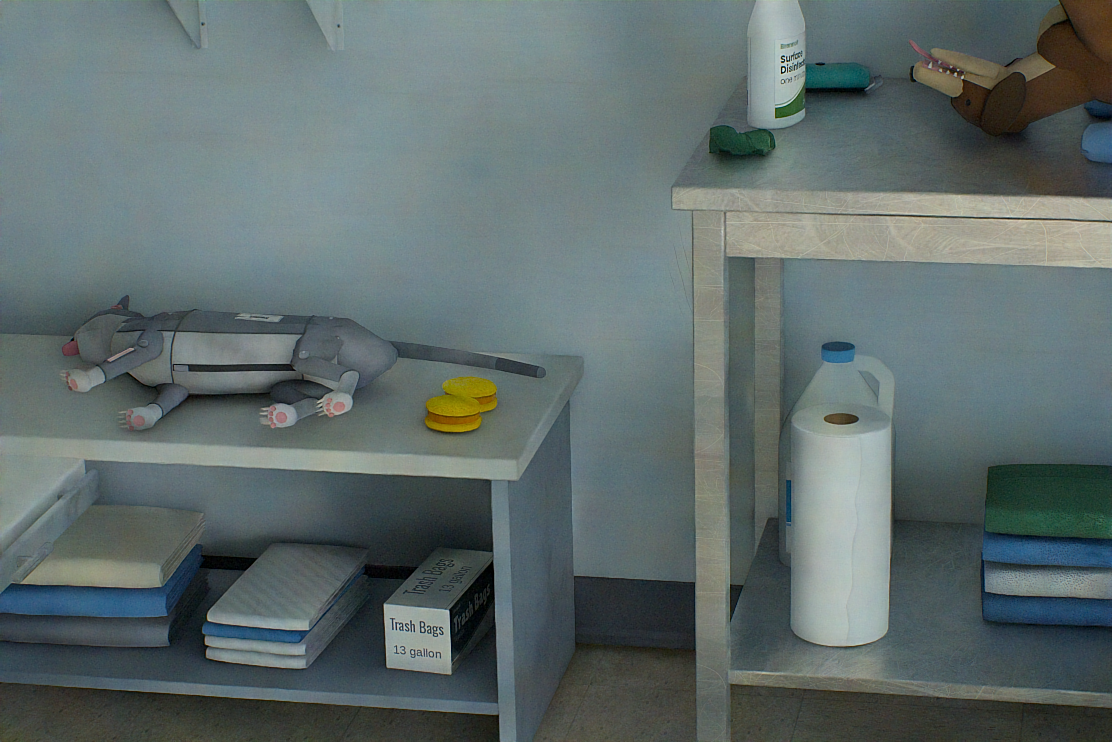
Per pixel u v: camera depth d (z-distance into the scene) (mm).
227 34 3836
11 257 4013
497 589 3530
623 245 3813
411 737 3714
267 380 3673
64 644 3802
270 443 3529
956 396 3782
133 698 3858
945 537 3721
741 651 3374
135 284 3985
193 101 3878
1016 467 3546
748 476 3882
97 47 3883
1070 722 3706
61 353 3926
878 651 3363
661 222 3791
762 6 3334
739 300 3803
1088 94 3258
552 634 3802
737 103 3512
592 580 3979
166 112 3892
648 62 3724
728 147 3238
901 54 3650
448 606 3654
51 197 3970
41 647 3794
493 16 3749
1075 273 3694
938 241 3087
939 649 3364
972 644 3376
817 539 3343
